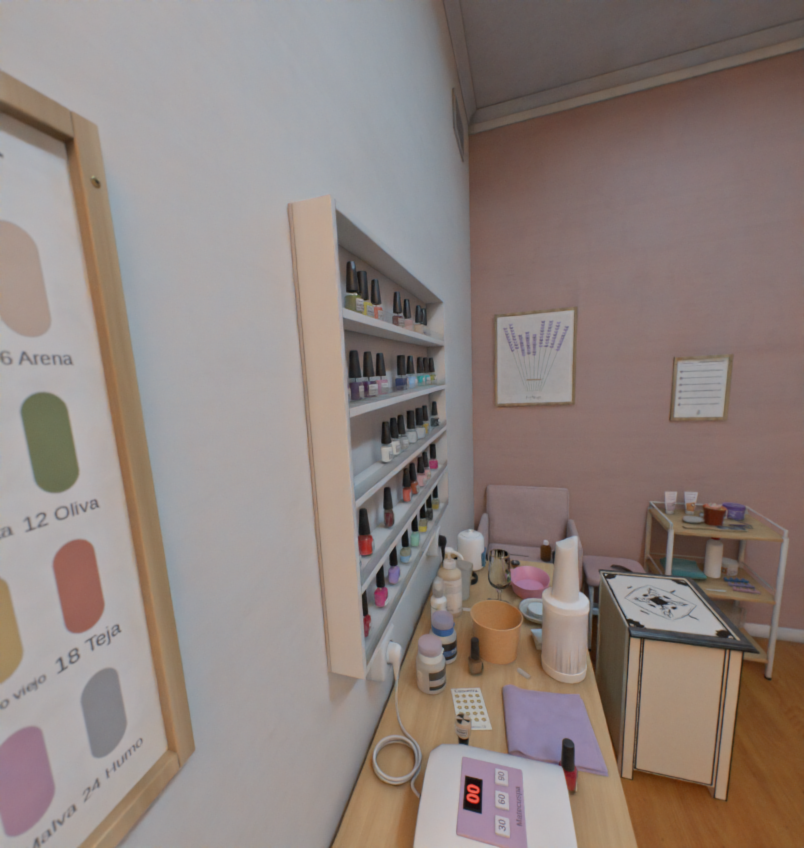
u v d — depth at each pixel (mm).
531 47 1686
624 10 1533
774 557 2013
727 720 1285
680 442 2063
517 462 2362
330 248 453
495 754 574
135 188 279
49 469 222
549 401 2235
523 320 2207
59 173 226
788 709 1659
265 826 428
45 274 220
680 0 1504
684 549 2144
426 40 1159
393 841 550
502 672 843
